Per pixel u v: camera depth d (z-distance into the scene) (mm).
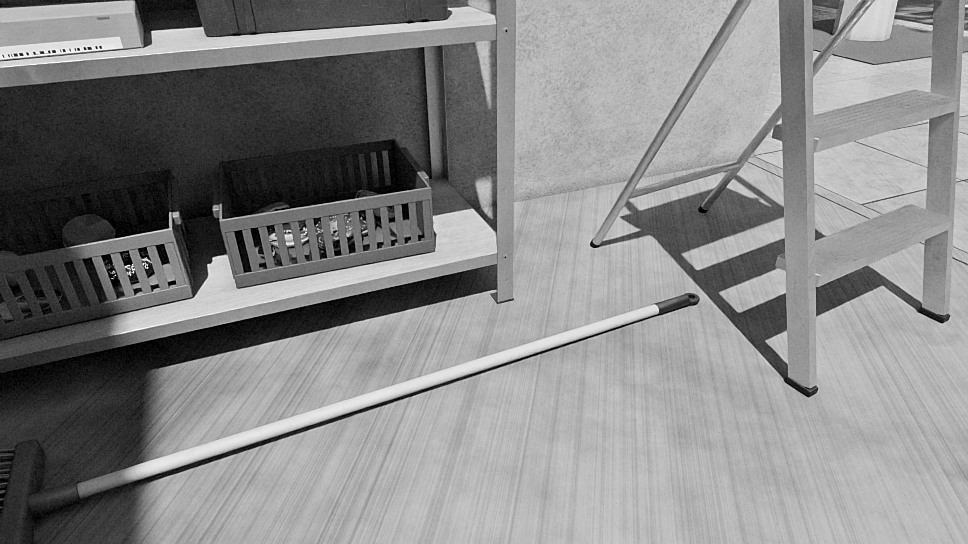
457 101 1527
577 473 919
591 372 1112
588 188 1805
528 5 1481
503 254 1248
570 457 945
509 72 1069
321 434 993
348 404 1006
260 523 853
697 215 1645
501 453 954
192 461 918
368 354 1165
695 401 1045
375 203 1153
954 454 940
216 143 1361
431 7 1040
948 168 1140
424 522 851
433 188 1522
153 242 1042
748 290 1333
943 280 1199
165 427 1011
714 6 1677
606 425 1001
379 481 911
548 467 929
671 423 1003
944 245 1181
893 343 1171
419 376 1109
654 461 936
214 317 1079
